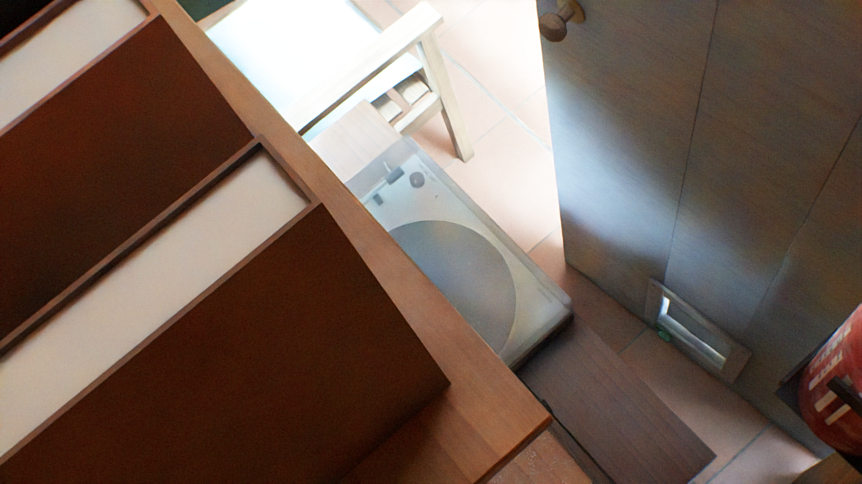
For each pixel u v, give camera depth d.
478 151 2.202
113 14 0.246
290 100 1.867
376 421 0.380
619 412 1.277
